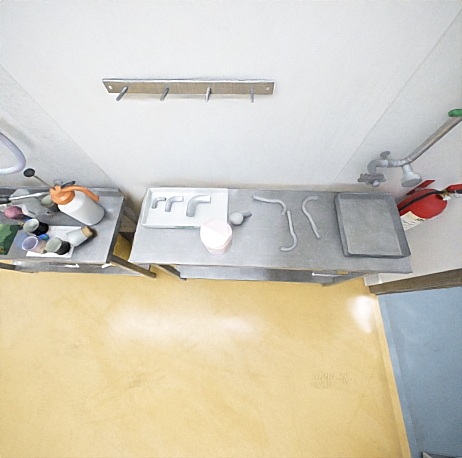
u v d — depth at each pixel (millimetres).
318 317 1653
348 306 1679
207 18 492
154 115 748
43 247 1027
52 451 1379
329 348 1570
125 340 1619
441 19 476
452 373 1495
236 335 1616
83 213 1014
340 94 648
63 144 905
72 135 854
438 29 493
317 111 706
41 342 1626
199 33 520
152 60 581
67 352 1596
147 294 1747
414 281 1286
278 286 1749
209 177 1087
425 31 498
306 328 1625
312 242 957
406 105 673
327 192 1055
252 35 519
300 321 1644
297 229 982
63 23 513
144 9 482
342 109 695
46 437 1407
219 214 1018
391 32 502
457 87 614
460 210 1033
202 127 789
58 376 1538
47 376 1540
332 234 969
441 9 461
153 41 539
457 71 575
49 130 835
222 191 1049
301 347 1576
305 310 1674
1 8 491
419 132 768
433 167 942
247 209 1028
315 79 610
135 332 1639
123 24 509
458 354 1538
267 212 1020
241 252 946
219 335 1619
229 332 1625
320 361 1540
